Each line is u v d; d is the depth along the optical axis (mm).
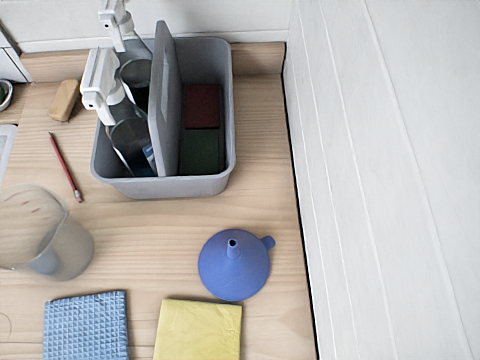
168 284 546
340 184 374
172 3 606
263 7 619
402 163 236
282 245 571
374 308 293
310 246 536
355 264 337
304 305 529
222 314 514
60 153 652
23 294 541
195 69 700
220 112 692
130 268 558
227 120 607
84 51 681
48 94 723
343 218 368
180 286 544
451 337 184
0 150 755
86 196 616
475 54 158
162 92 557
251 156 649
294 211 598
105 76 399
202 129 674
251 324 518
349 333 363
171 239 579
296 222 589
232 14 630
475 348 166
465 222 171
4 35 633
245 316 523
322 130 439
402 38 228
